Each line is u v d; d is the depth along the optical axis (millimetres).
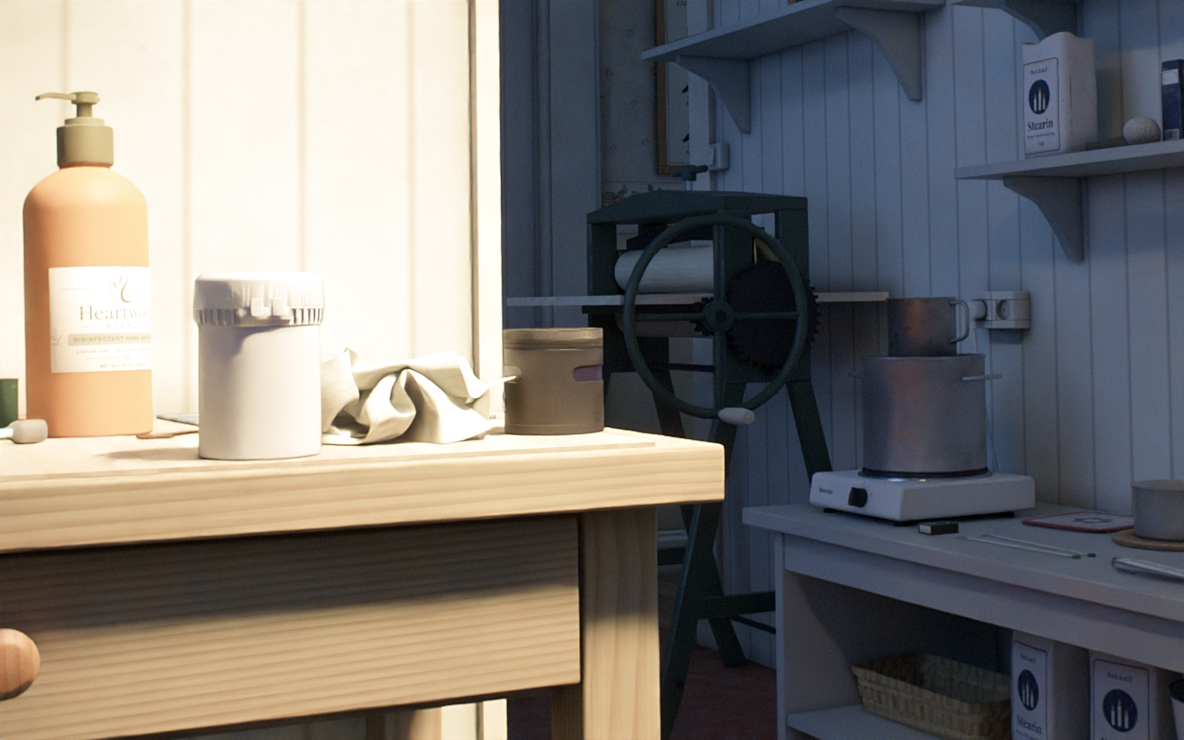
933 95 3347
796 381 3305
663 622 4476
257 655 862
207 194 1340
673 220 3712
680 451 956
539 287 5137
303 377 890
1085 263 2935
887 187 3490
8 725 806
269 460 876
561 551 941
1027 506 2825
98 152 1079
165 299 1321
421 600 903
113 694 829
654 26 5364
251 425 873
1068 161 2681
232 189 1349
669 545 5268
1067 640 2250
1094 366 2911
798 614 2929
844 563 2750
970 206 3235
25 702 810
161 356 1317
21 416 1239
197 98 1340
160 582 842
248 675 859
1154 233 2781
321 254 1379
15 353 1268
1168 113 2593
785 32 3623
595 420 1030
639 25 5340
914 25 3384
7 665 775
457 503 895
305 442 889
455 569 912
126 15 1319
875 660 2975
